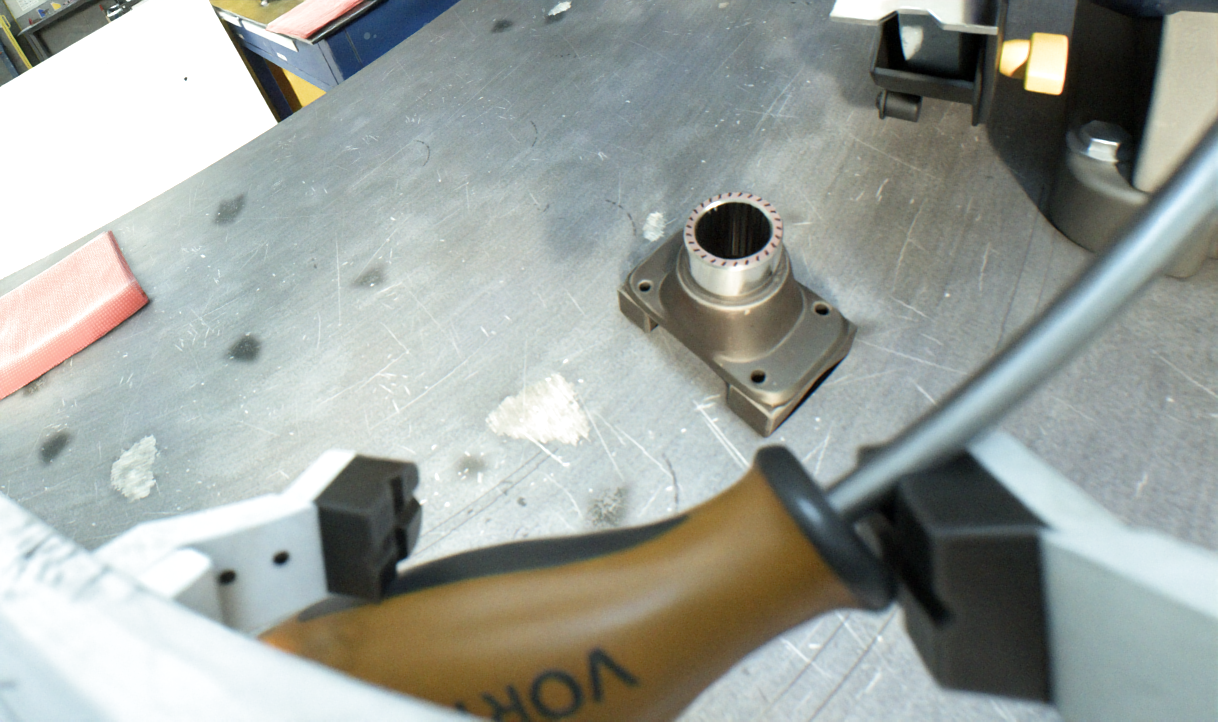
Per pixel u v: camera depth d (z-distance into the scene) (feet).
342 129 1.663
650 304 0.517
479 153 1.181
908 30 0.332
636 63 1.086
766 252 0.356
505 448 0.520
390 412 0.684
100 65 4.376
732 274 0.375
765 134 0.656
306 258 1.178
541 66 1.340
